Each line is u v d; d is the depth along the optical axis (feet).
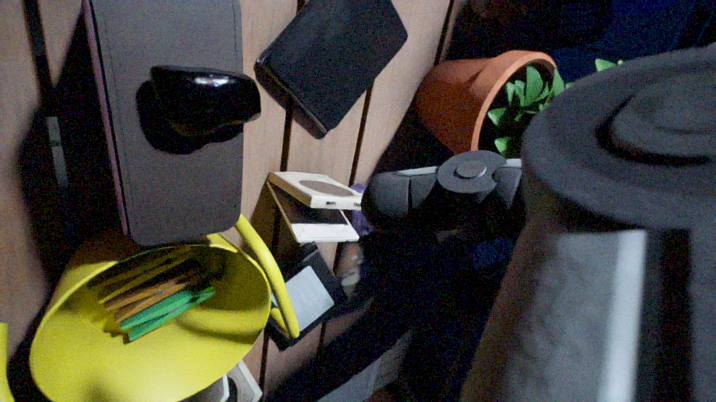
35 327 0.894
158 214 0.628
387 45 1.045
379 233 1.475
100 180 0.830
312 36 0.911
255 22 0.865
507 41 1.392
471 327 3.421
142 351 1.009
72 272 0.738
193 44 0.542
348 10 0.932
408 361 5.185
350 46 0.981
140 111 0.535
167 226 0.652
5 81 0.672
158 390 0.947
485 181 0.265
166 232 0.659
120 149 0.542
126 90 0.515
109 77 0.498
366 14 0.965
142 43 0.506
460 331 5.908
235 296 1.078
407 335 4.087
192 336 1.072
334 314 1.550
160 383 0.962
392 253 1.504
